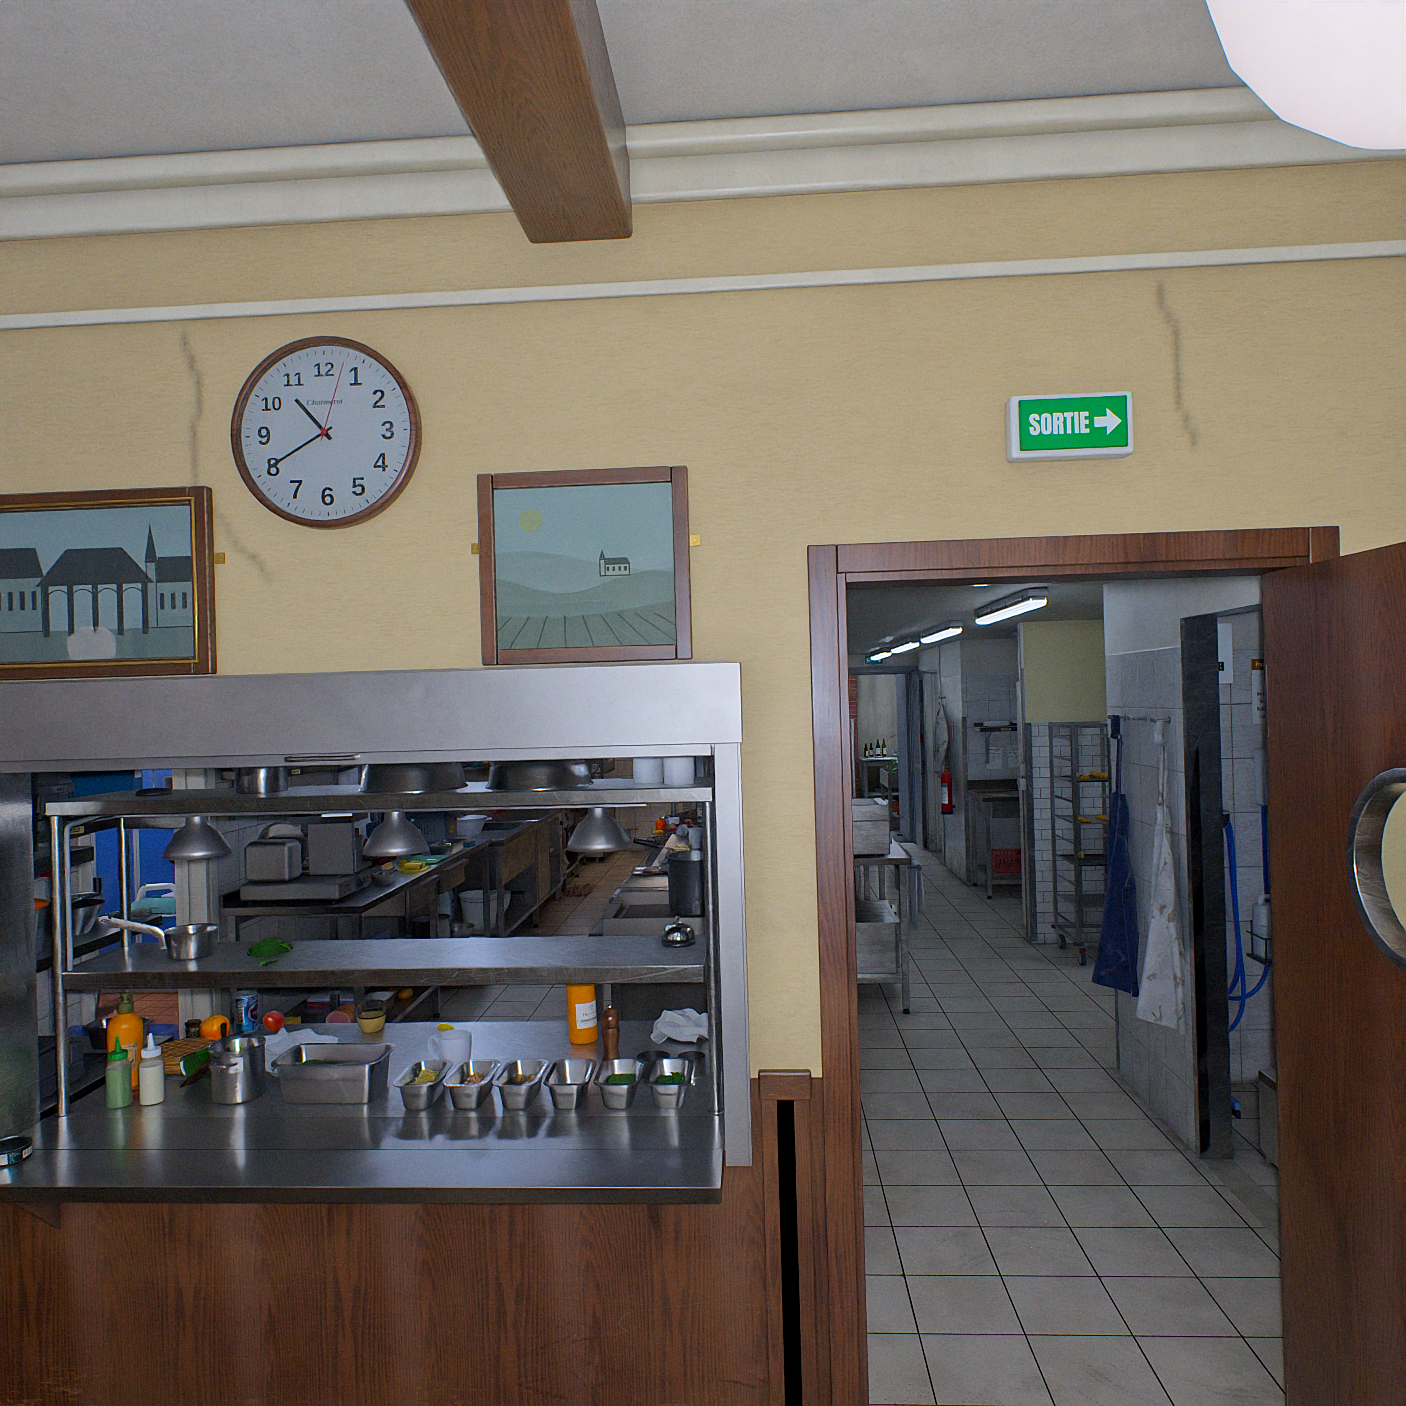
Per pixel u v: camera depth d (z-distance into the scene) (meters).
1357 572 1.819
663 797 2.324
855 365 2.124
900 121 2.034
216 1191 2.033
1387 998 1.769
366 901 5.006
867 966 6.039
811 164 2.094
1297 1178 2.070
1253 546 2.060
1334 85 0.571
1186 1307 3.044
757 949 2.136
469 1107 2.384
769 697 2.135
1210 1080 3.991
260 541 2.202
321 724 2.063
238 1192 2.030
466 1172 2.064
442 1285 2.178
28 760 2.102
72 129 2.040
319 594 2.194
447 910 7.765
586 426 2.159
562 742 2.032
